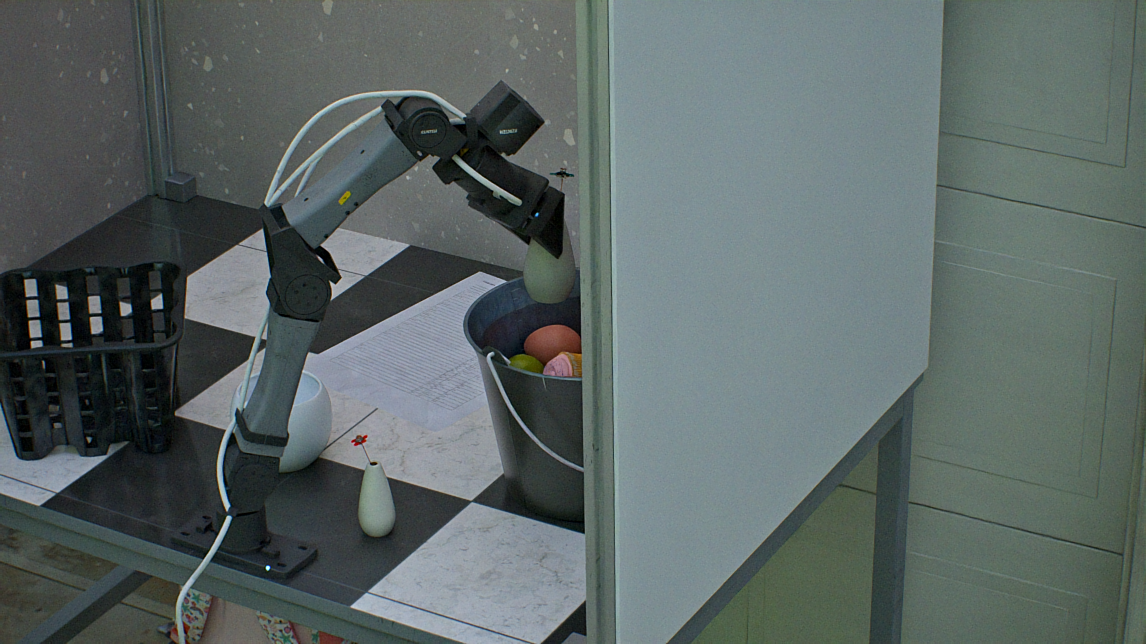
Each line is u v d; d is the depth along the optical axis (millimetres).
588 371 2917
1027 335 3819
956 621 4087
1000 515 3970
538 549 3376
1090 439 3837
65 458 3605
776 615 4260
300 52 4159
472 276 4096
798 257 3283
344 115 4165
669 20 2827
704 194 2999
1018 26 3626
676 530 3130
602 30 2725
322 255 3287
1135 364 3753
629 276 2873
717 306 3097
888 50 3406
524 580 3311
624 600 3042
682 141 2919
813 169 3266
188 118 4338
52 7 4076
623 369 2909
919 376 3796
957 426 3941
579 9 2729
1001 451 3920
